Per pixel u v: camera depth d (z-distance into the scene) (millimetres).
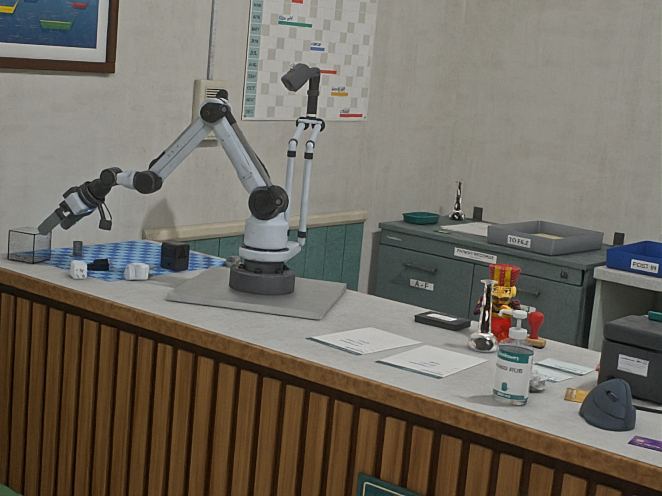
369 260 4421
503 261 4046
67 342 2794
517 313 2136
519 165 4542
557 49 4404
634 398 2267
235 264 2881
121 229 3413
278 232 2795
